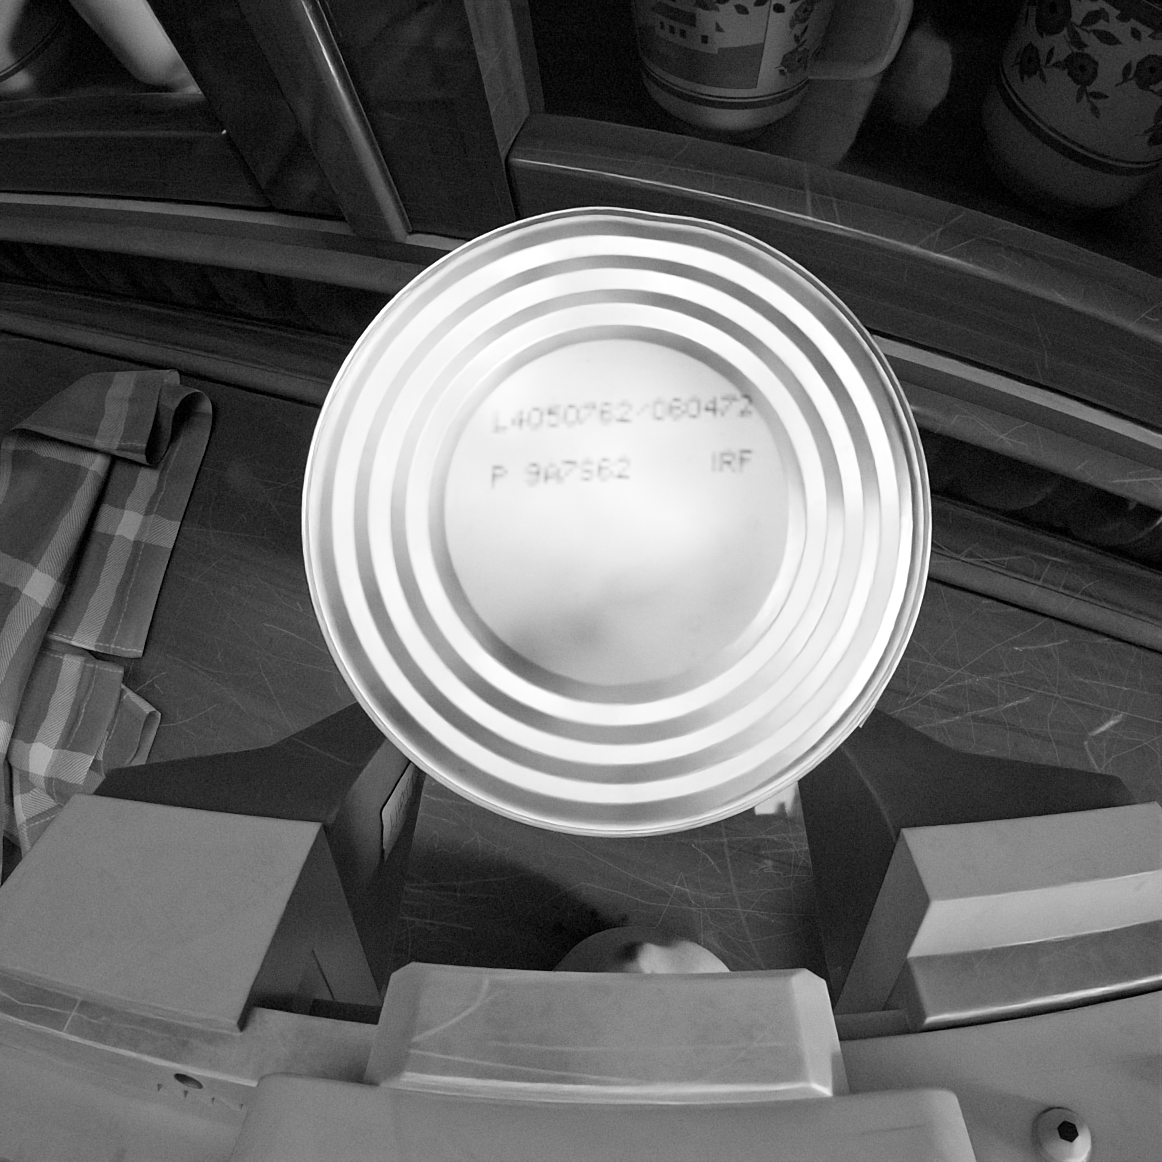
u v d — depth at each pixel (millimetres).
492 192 177
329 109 152
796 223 152
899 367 181
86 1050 55
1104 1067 55
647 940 201
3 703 261
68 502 297
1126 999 61
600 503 84
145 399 303
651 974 52
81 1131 53
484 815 257
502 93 152
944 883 69
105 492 312
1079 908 67
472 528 85
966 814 80
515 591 84
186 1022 58
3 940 62
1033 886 66
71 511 296
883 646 82
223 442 314
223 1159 53
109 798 84
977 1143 51
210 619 291
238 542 299
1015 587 246
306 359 301
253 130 175
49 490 306
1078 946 68
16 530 299
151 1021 57
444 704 84
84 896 69
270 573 293
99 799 83
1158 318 135
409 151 170
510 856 252
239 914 69
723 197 155
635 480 84
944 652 255
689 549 83
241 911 69
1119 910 67
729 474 83
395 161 175
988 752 243
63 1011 57
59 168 215
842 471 83
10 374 346
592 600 83
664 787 82
